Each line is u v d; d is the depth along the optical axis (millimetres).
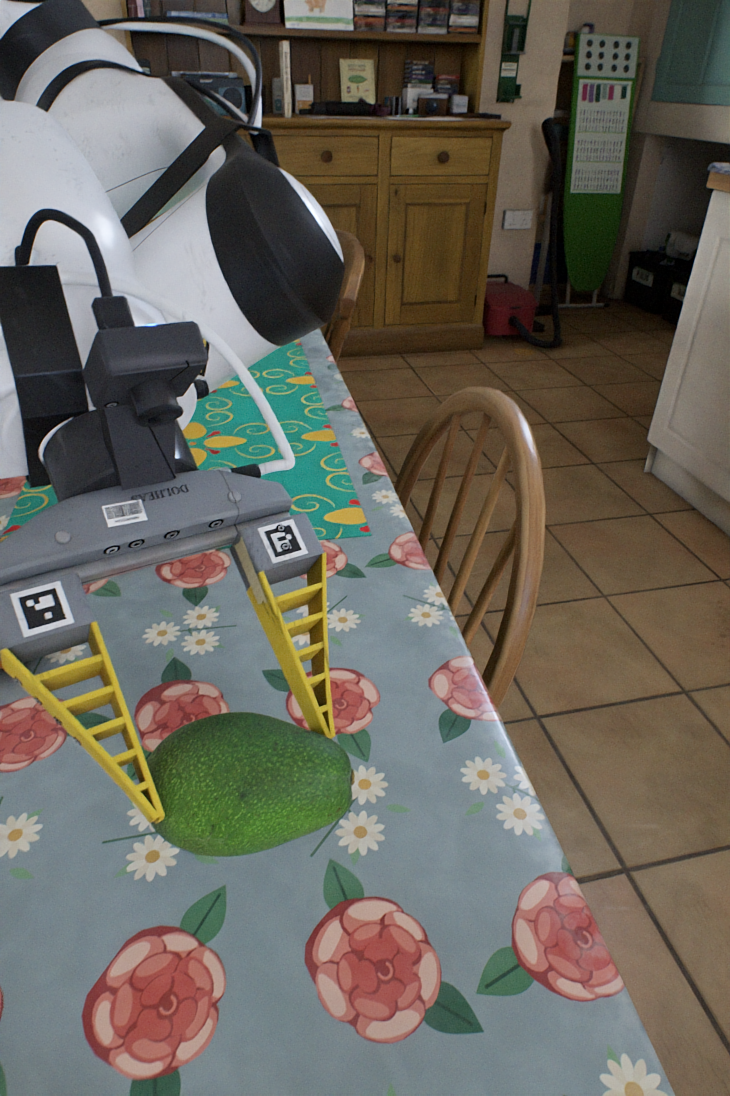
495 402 693
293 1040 287
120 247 338
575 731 1423
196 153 429
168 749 277
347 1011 296
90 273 296
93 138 494
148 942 318
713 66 3294
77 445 291
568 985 306
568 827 1240
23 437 307
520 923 328
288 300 384
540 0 3135
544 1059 283
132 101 479
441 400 2876
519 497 619
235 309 385
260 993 301
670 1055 952
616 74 3642
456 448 2505
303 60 3007
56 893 336
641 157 3887
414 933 324
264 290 378
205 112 448
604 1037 290
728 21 3179
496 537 2022
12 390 279
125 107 480
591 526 2084
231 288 377
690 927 1097
